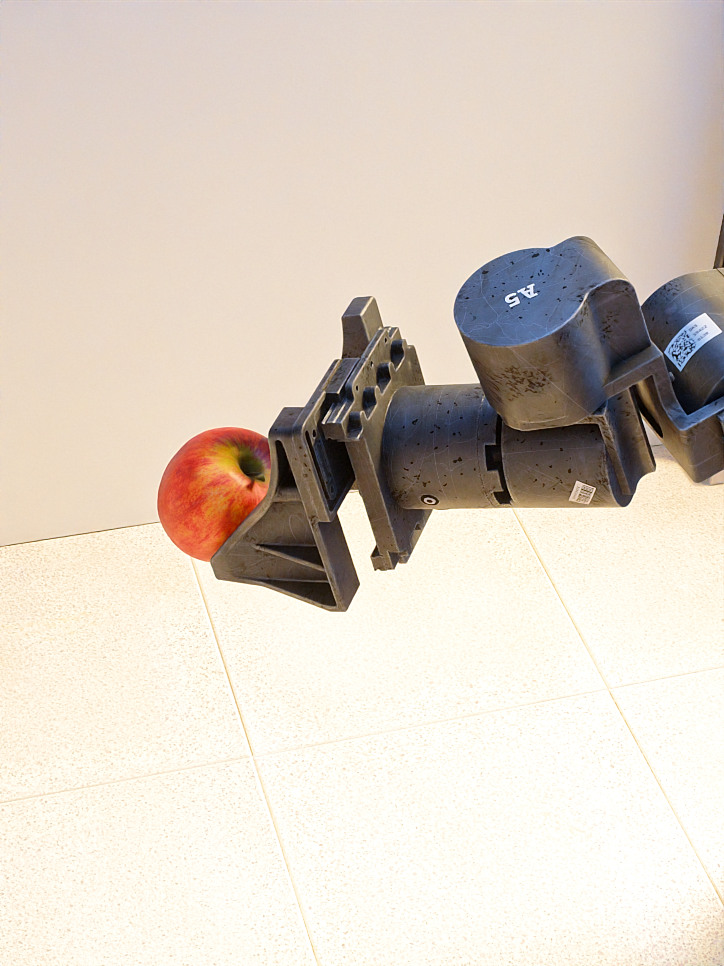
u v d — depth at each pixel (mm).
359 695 1214
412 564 1322
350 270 1249
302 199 1200
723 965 1050
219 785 1145
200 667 1229
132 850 1101
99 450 1287
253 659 1237
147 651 1239
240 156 1165
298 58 1131
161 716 1191
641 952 1055
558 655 1252
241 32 1108
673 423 733
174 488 831
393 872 1096
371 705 1207
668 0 1181
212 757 1164
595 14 1172
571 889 1090
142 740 1173
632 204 1283
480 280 718
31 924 1054
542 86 1197
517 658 1248
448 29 1148
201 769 1155
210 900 1073
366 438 759
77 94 1103
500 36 1163
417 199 1227
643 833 1127
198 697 1206
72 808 1125
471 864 1103
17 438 1259
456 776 1159
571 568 1325
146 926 1056
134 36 1089
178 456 842
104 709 1194
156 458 1307
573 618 1282
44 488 1295
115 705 1197
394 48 1146
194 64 1113
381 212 1225
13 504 1296
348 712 1201
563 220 1274
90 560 1311
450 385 785
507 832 1124
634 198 1280
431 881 1091
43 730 1177
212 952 1044
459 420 763
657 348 721
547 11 1161
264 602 1283
